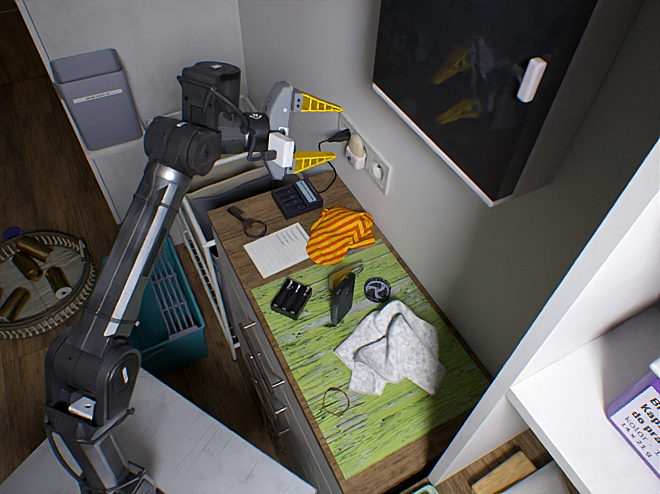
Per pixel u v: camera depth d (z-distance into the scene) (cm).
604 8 45.0
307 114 138.1
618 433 47.4
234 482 84.9
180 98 173.7
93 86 141.0
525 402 49.1
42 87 300.0
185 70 59.1
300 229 118.7
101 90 142.9
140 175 188.4
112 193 188.0
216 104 60.2
